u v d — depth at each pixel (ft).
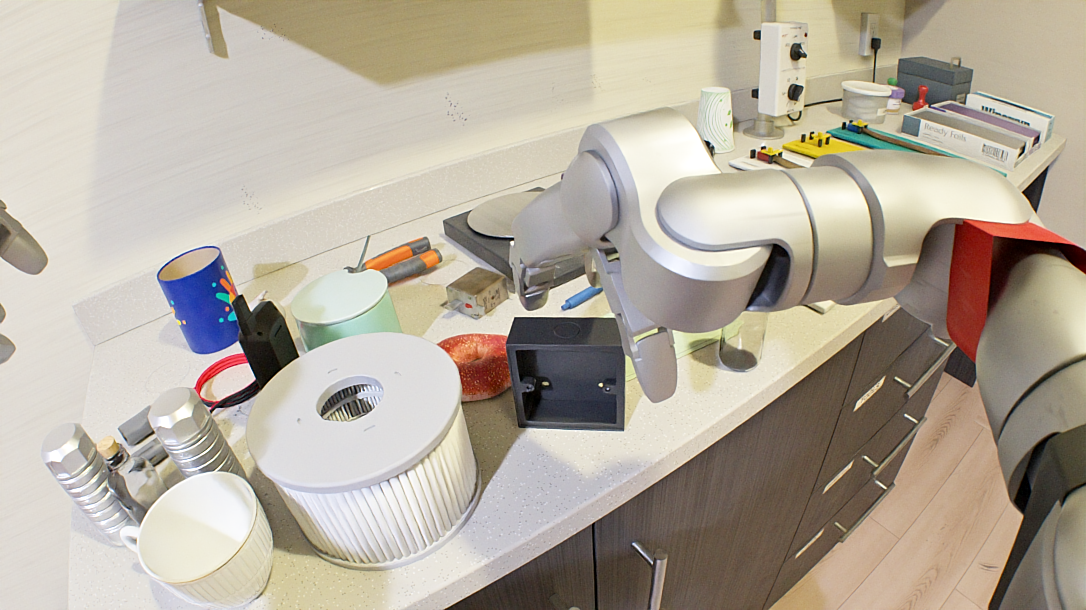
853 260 0.651
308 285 1.747
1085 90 3.134
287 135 2.258
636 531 1.594
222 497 1.165
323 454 1.041
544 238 1.007
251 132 2.164
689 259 0.633
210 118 2.040
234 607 1.078
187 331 1.877
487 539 1.208
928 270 0.703
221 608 1.008
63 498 2.279
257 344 1.331
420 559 1.171
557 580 1.477
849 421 2.354
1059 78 3.323
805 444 2.113
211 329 1.888
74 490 1.065
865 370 2.169
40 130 1.642
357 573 1.152
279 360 1.396
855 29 4.081
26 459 2.089
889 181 0.641
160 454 1.453
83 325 2.016
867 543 3.974
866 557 3.872
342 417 1.329
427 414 1.113
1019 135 2.970
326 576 1.147
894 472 3.802
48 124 1.653
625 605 1.843
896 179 0.643
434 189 2.711
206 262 1.995
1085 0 2.738
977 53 3.953
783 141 3.294
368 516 1.057
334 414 1.318
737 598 2.698
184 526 1.122
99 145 1.817
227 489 1.154
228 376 1.808
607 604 1.750
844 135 3.244
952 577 3.522
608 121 0.753
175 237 2.167
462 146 2.749
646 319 0.961
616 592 1.740
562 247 0.996
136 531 1.019
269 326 1.367
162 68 1.836
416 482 1.075
